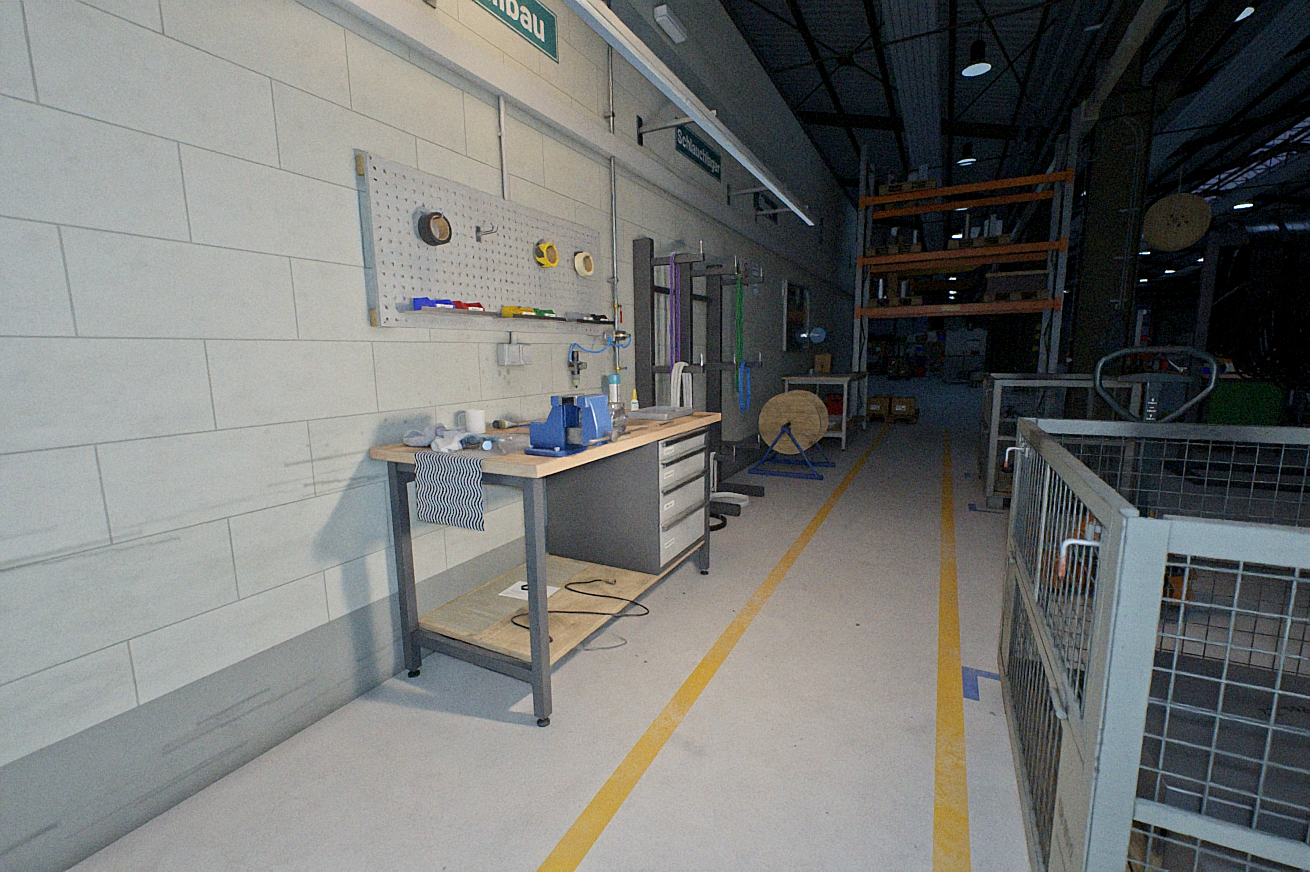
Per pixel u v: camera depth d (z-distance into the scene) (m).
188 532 1.488
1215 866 0.964
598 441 1.631
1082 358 8.573
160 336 1.411
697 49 4.142
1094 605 0.879
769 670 2.093
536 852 1.341
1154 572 0.735
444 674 2.097
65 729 1.297
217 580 1.555
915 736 1.725
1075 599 2.647
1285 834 1.067
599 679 2.051
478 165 2.315
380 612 2.022
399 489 1.970
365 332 1.908
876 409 9.185
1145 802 0.778
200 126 1.460
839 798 1.490
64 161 1.242
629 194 3.399
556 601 2.230
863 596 2.711
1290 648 2.194
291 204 1.672
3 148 1.162
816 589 2.798
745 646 2.266
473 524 1.738
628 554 2.528
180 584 1.479
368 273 1.906
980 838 1.363
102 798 1.362
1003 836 1.367
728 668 2.110
